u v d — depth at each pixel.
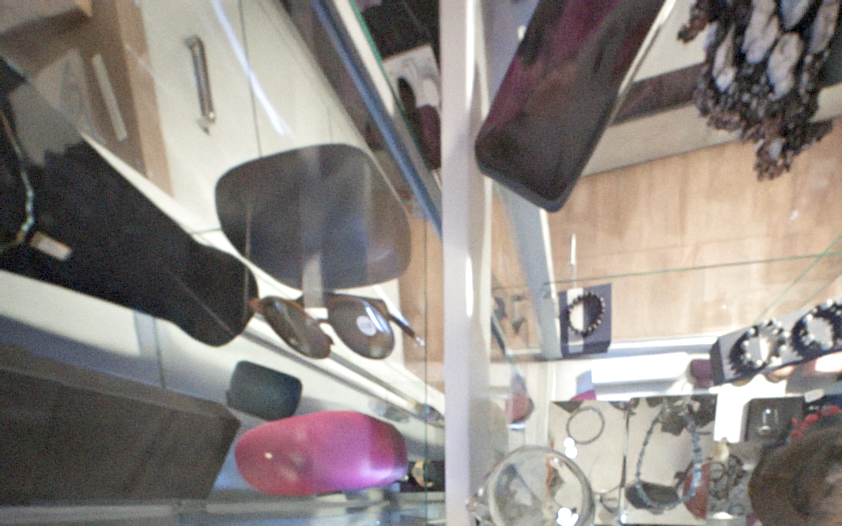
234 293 0.269
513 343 1.034
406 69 0.681
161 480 0.287
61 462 0.227
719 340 0.362
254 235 0.212
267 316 0.238
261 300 0.225
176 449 0.280
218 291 0.261
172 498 0.305
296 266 0.231
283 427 0.230
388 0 0.595
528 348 1.024
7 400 0.188
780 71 0.117
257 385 0.272
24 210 0.177
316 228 0.204
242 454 0.242
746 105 0.127
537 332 1.013
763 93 0.124
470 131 0.168
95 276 0.214
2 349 0.190
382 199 0.204
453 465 0.198
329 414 0.223
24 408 0.196
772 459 0.145
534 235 0.357
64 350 0.288
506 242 0.991
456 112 0.167
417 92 0.724
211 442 0.299
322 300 0.238
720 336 0.361
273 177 0.202
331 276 0.241
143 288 0.232
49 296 0.280
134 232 0.208
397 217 0.220
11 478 0.211
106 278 0.218
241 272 0.270
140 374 0.338
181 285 0.242
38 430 0.206
